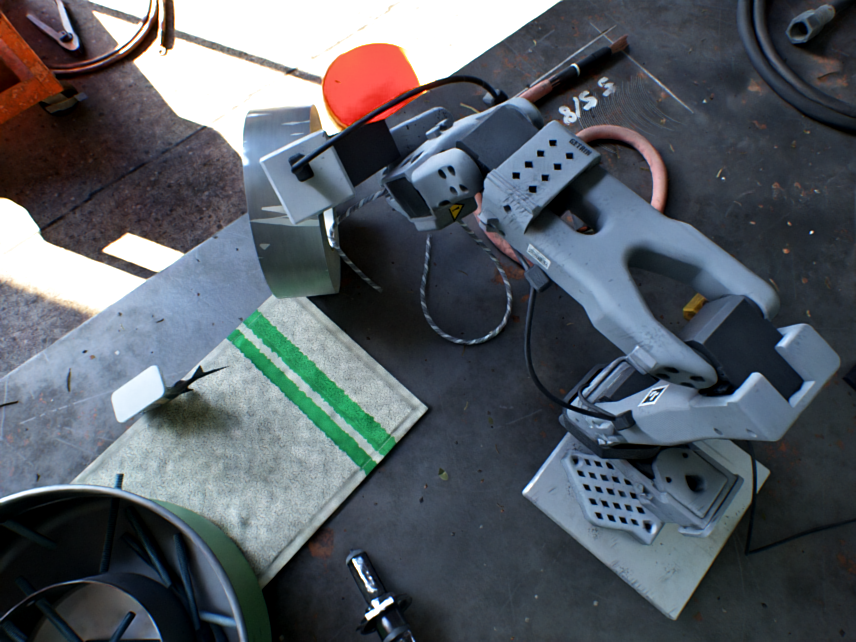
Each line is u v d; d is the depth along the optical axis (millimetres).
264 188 393
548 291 527
